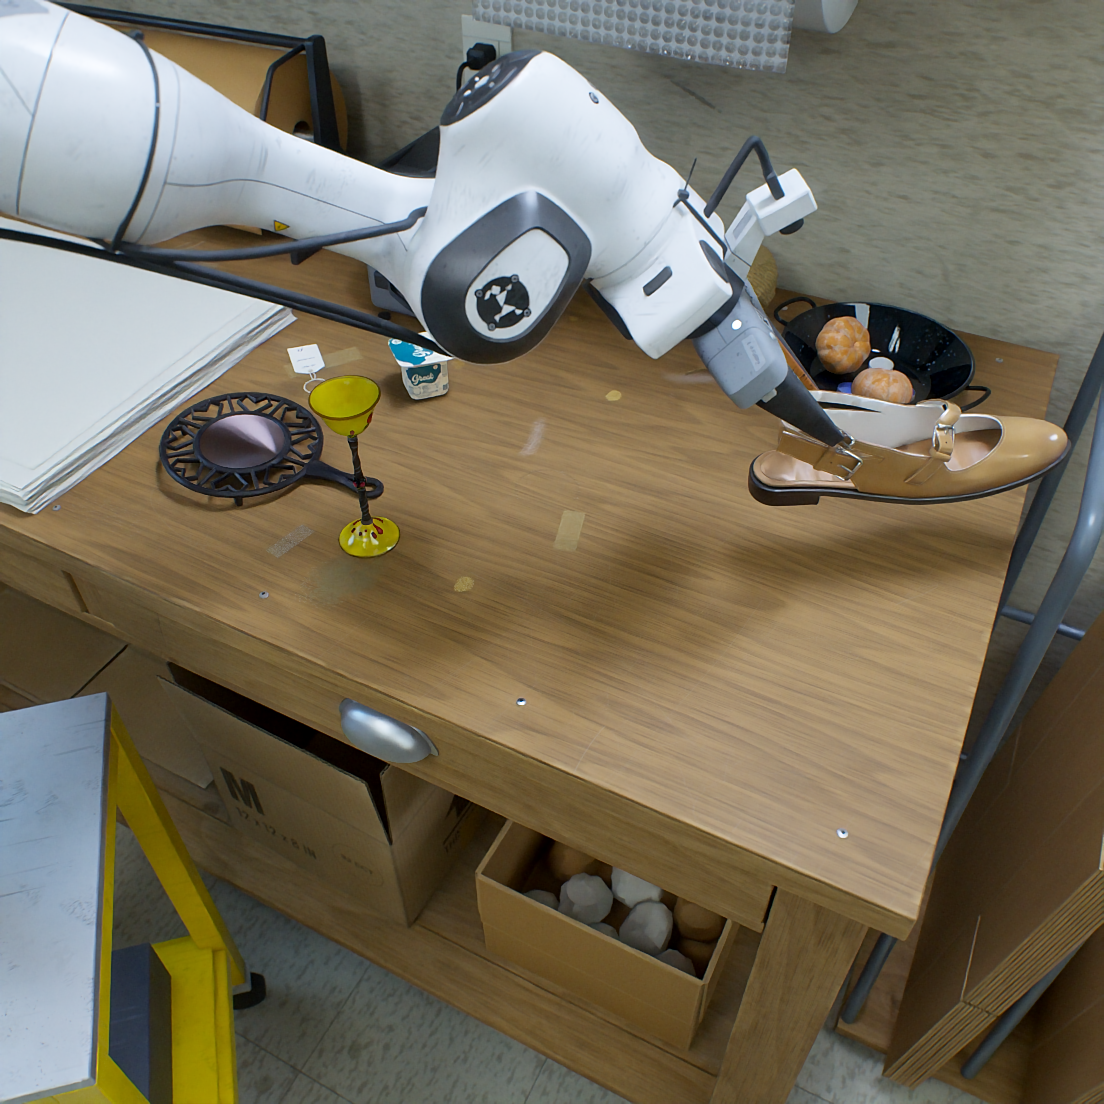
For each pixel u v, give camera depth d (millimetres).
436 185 595
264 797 1299
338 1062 1415
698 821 686
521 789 827
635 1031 1234
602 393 1062
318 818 1248
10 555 1031
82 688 1593
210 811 1467
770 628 816
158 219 534
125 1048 1125
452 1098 1379
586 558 878
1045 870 1045
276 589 853
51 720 975
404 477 962
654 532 902
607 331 1153
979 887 1271
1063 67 952
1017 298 1111
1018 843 1185
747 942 1316
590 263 617
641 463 974
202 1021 1245
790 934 772
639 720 749
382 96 1337
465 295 583
